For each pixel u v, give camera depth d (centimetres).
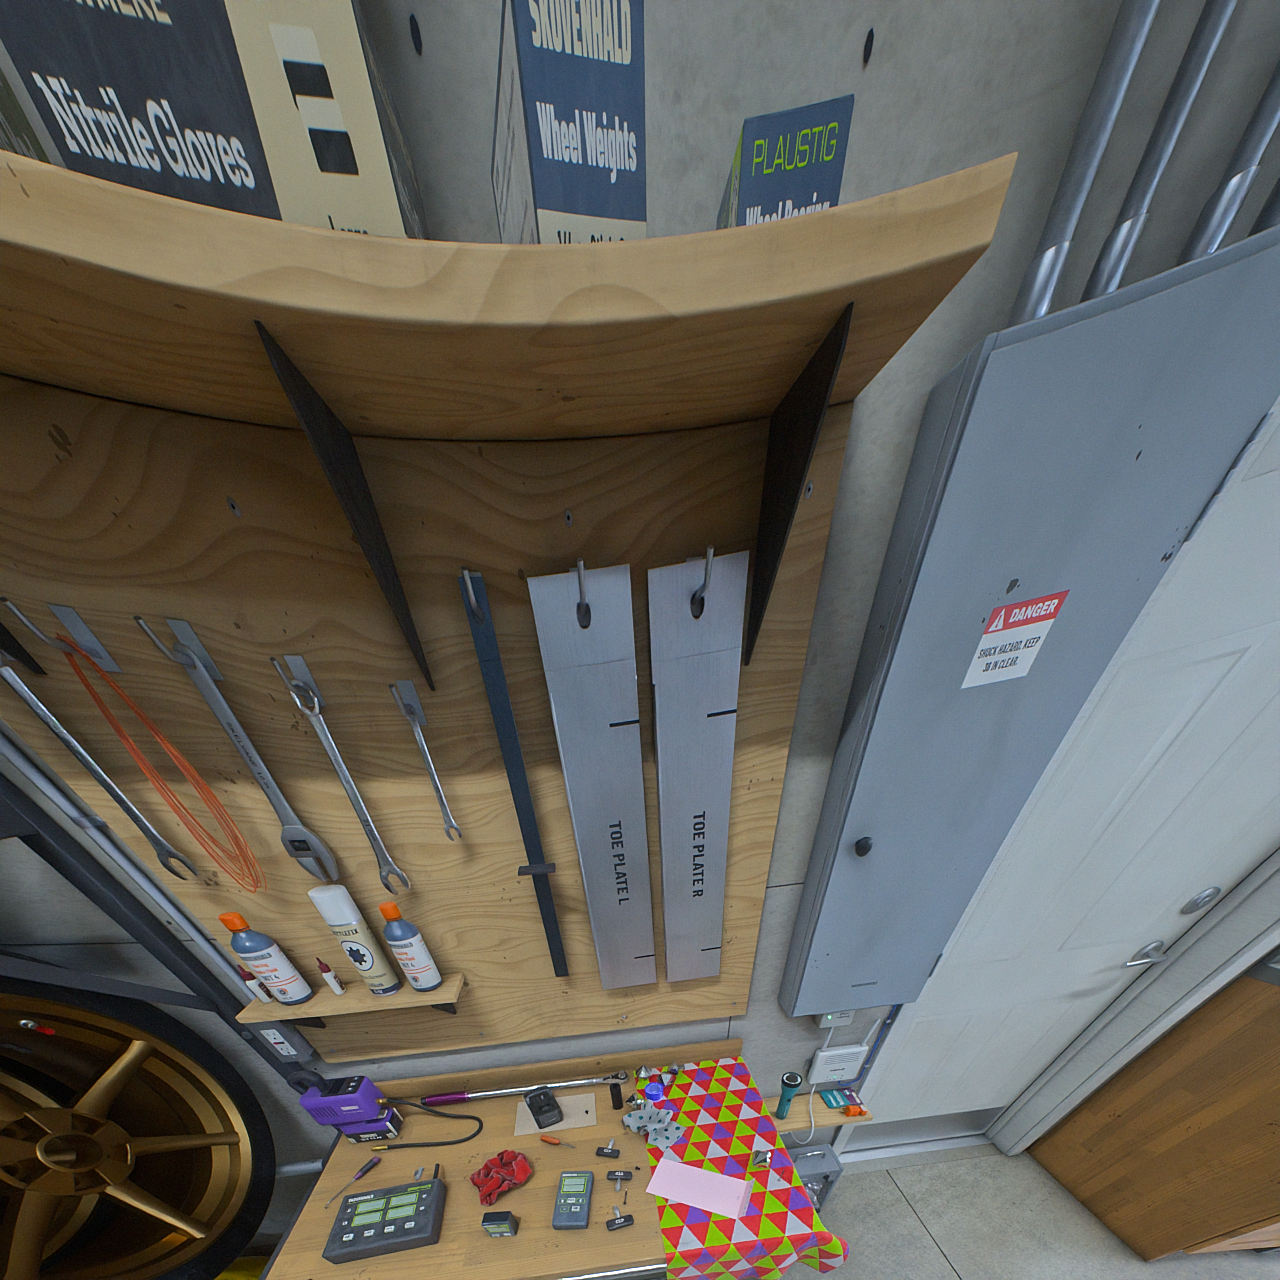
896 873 84.8
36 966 68.7
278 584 57.6
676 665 63.3
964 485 54.7
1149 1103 154.8
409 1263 85.4
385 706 65.0
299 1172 114.2
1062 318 50.7
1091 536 59.4
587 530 56.8
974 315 54.6
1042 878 113.2
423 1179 100.1
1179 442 56.6
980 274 53.5
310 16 37.6
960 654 63.9
